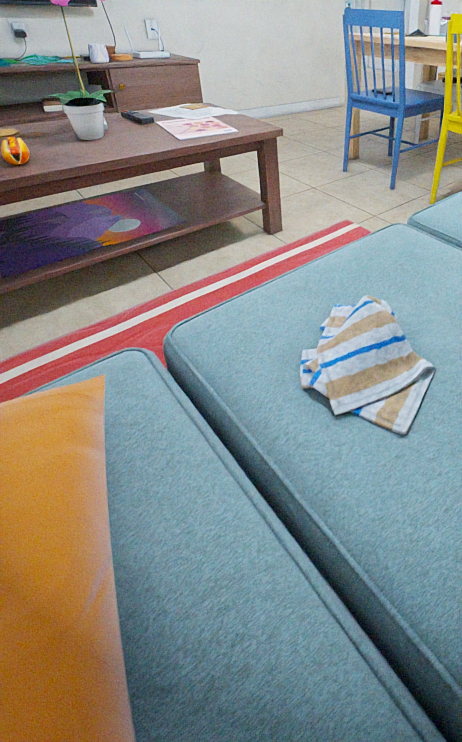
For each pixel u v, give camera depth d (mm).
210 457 451
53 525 287
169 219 1532
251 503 415
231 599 333
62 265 1240
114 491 407
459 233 936
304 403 507
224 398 522
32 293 1332
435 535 380
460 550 371
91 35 2523
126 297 1336
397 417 487
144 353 584
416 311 677
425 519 391
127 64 2324
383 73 2087
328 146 2916
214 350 580
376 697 297
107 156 1212
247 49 3274
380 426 479
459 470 434
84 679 232
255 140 1512
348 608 382
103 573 293
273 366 558
